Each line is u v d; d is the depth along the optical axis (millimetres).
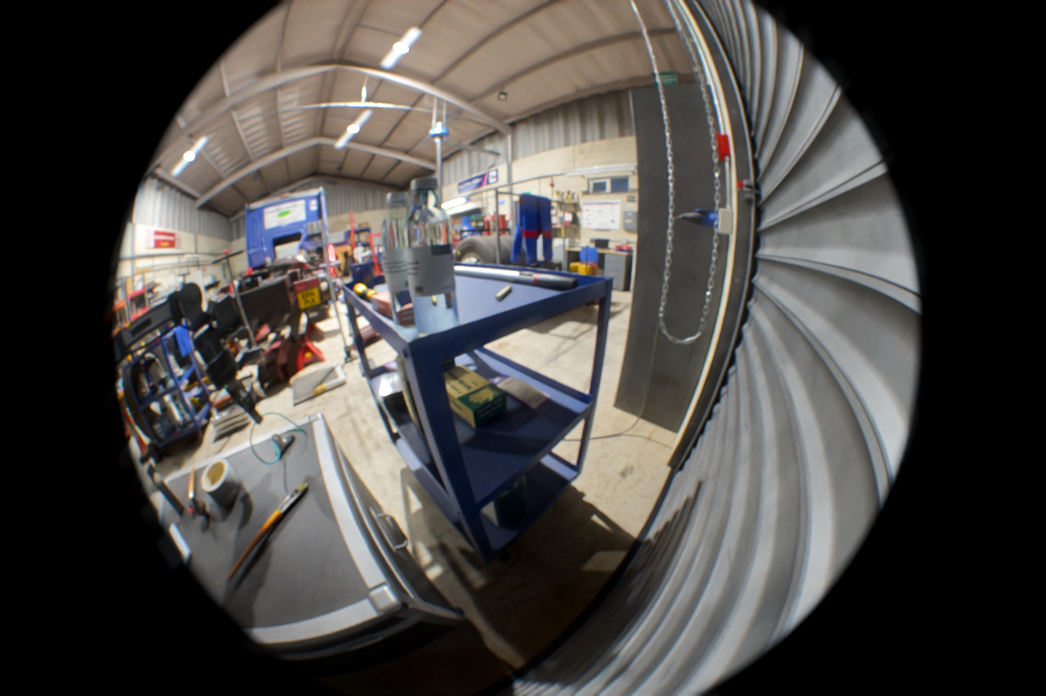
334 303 1831
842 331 77
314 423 435
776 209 280
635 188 3934
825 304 113
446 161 7920
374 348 2265
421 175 9454
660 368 1117
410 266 272
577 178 4719
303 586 110
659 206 889
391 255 308
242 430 921
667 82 595
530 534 716
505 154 5979
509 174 5982
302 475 297
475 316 417
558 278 581
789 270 226
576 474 807
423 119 5151
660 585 225
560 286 578
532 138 5107
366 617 111
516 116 4908
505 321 331
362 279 703
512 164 5805
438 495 754
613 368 1823
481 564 598
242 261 6175
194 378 998
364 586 155
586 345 2228
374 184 10126
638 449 1064
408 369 262
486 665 225
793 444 122
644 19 1117
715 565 121
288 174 5757
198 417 674
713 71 333
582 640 257
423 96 3865
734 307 606
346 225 9894
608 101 3489
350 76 2574
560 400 747
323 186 8302
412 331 360
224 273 4782
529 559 618
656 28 1222
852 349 58
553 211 5382
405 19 1392
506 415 690
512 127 5371
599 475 954
